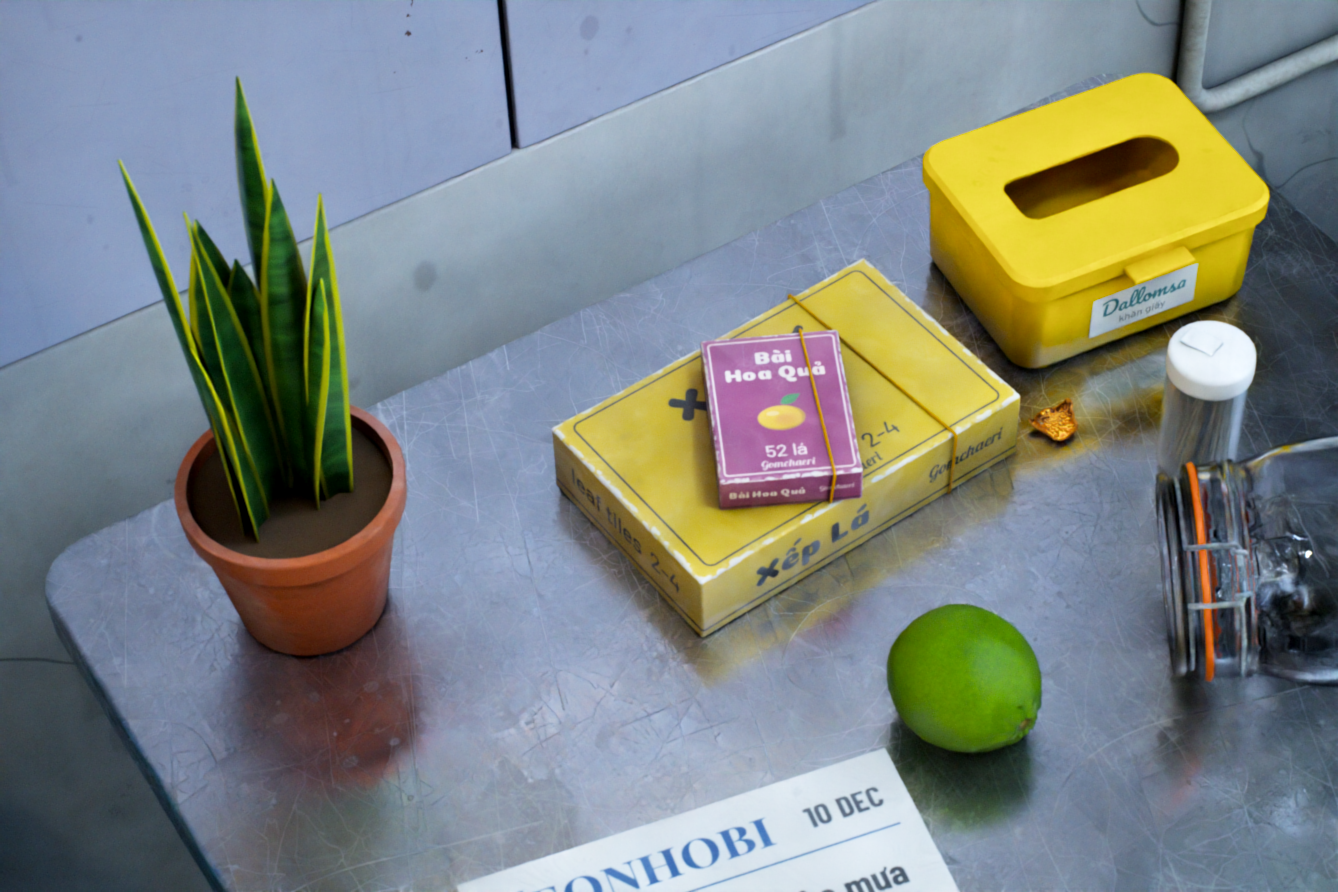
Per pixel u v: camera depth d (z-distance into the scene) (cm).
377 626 130.5
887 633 129.3
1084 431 137.3
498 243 155.8
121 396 148.0
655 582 131.0
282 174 143.9
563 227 157.8
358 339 154.8
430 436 138.3
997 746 122.3
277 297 116.2
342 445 123.7
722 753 125.1
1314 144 192.8
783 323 137.2
